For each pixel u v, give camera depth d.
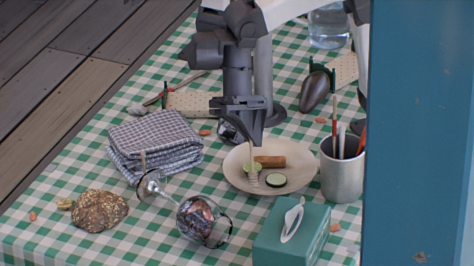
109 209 2.418
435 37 0.790
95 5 4.703
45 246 2.373
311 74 2.730
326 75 2.735
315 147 2.617
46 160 3.869
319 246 2.295
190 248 2.356
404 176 0.865
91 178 2.552
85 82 4.245
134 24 4.567
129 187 2.523
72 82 4.248
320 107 2.742
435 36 0.790
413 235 0.891
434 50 0.796
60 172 2.573
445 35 0.786
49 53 4.416
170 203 2.474
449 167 0.843
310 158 2.552
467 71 0.794
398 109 0.835
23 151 3.916
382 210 0.891
